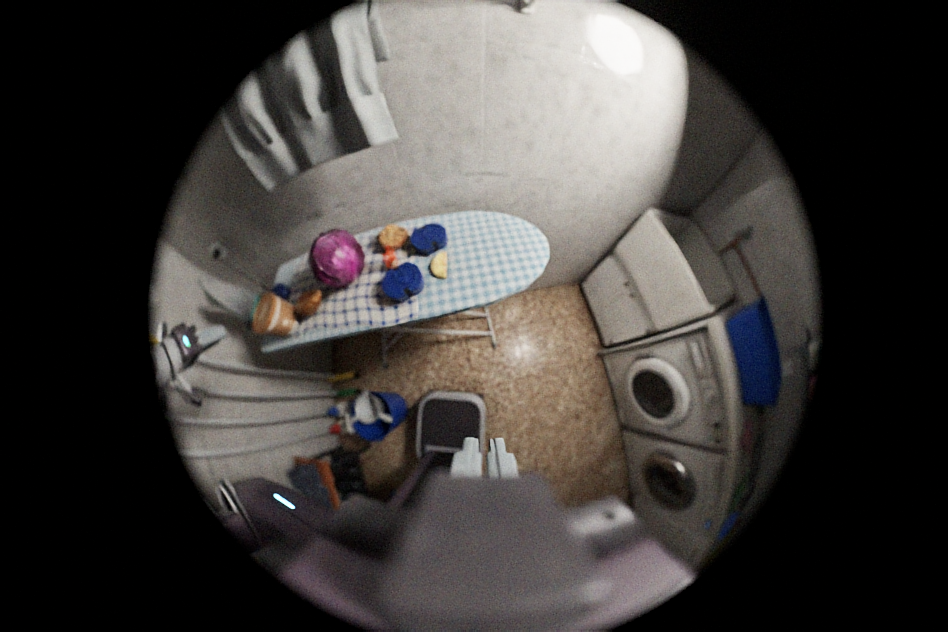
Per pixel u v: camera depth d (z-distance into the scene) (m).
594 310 1.274
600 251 1.037
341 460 0.686
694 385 0.513
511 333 1.305
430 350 1.244
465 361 1.226
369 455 0.959
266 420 0.419
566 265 1.141
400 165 0.379
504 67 0.193
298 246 0.475
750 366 0.267
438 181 0.460
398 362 1.205
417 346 1.250
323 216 0.425
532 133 0.361
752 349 0.263
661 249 0.616
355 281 0.437
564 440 1.046
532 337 1.298
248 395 0.370
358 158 0.318
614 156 0.423
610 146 0.389
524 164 0.454
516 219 0.528
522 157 0.431
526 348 1.269
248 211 0.250
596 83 0.207
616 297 1.019
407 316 0.406
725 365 0.345
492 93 0.252
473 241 0.490
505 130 0.348
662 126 0.271
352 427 0.985
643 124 0.289
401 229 0.460
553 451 1.021
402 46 0.109
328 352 1.152
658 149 0.361
